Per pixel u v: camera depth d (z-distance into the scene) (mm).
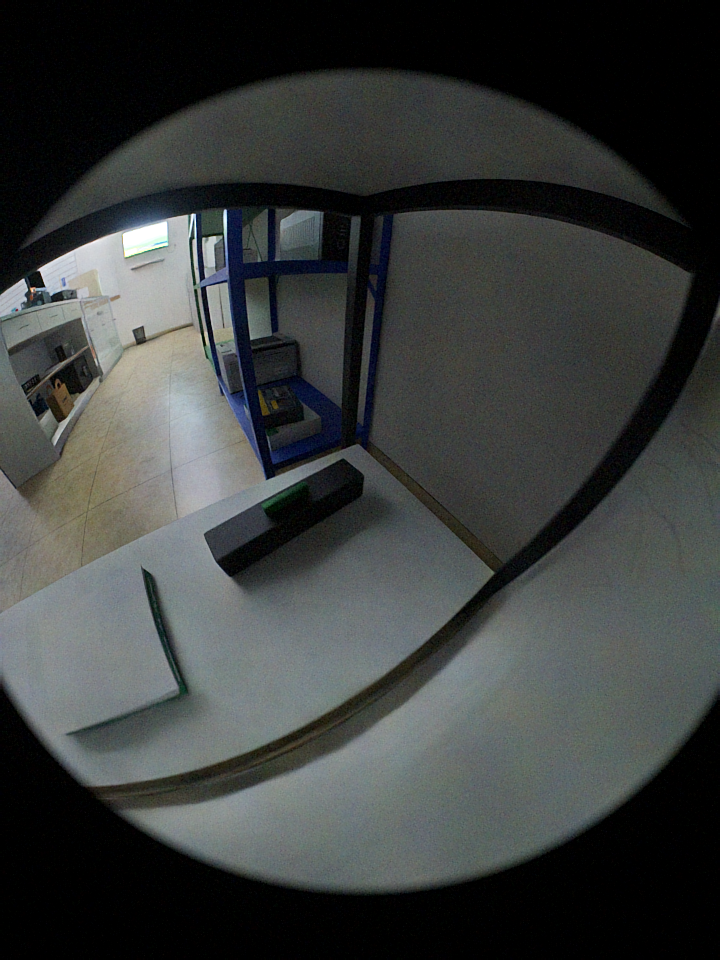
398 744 139
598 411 288
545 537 273
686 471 80
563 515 242
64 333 974
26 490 591
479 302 377
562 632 124
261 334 1482
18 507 507
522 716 78
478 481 576
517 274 289
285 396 784
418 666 412
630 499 164
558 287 247
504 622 267
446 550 402
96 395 1361
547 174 69
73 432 976
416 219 357
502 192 121
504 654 178
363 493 479
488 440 508
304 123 56
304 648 278
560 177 64
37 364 787
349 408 564
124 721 135
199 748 151
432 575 368
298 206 217
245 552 324
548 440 389
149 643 213
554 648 115
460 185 144
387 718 227
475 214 267
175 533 371
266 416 705
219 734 174
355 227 289
